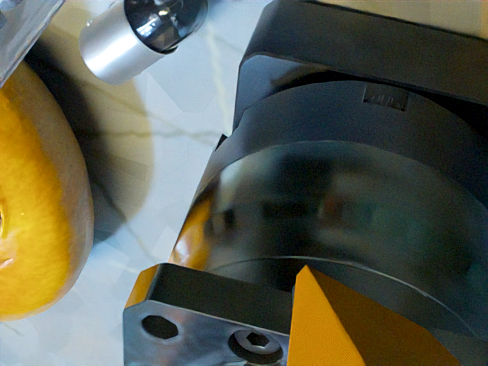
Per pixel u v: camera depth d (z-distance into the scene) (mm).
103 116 221
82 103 220
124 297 269
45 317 287
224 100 208
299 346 99
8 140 192
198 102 210
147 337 127
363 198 137
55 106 207
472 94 164
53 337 294
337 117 152
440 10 178
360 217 135
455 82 167
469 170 151
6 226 203
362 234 134
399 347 97
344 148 146
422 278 131
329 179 140
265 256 133
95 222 249
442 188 143
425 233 136
